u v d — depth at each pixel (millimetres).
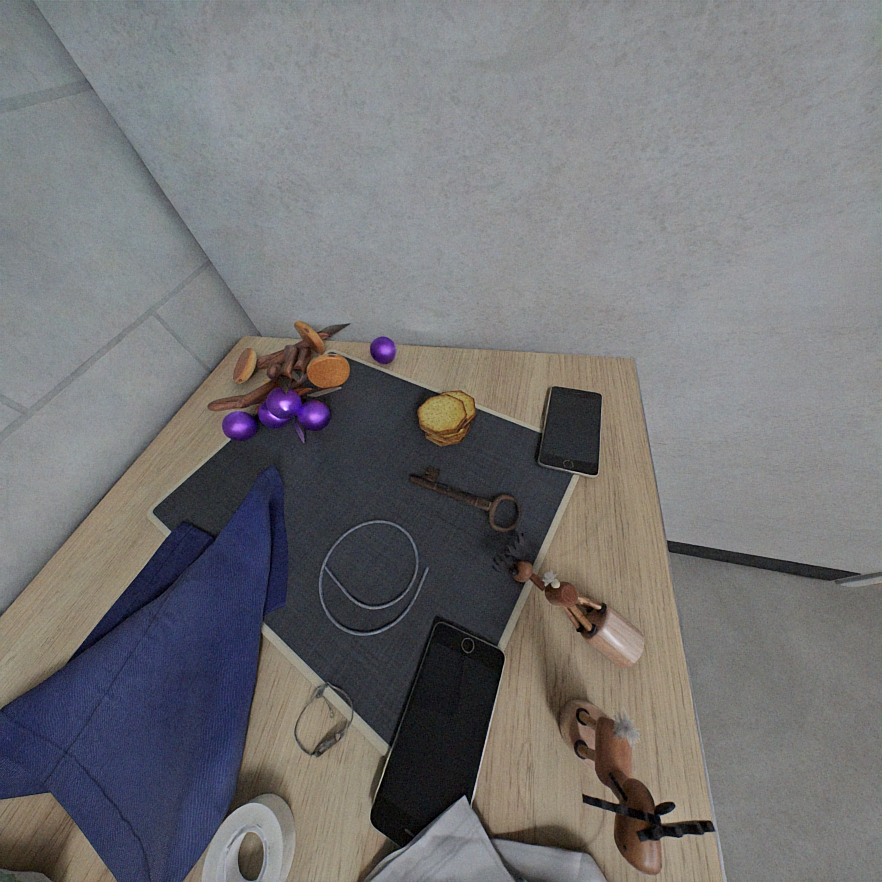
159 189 449
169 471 431
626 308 443
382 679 267
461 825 210
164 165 424
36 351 354
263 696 274
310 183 402
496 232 400
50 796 253
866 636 926
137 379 453
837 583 1005
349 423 437
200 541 357
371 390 469
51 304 360
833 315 392
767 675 903
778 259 358
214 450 438
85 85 364
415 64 298
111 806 242
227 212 459
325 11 283
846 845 724
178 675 271
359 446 412
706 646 956
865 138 274
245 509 317
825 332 410
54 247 357
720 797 786
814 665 904
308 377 444
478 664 260
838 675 886
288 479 395
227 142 385
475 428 406
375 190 392
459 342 560
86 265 385
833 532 789
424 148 347
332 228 443
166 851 209
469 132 328
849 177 295
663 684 248
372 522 347
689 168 314
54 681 277
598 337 490
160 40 324
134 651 284
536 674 261
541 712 247
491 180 358
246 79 334
